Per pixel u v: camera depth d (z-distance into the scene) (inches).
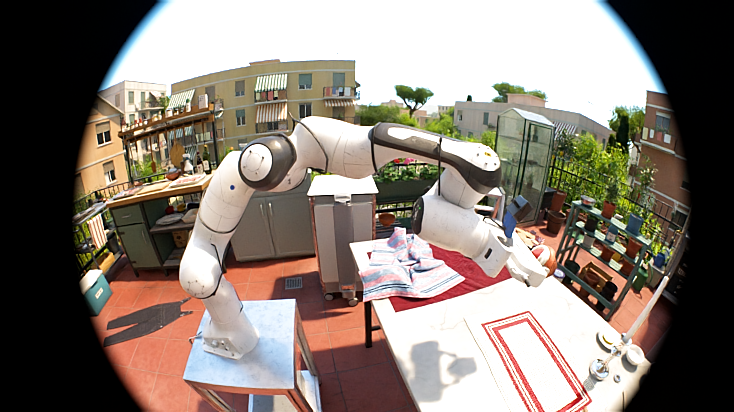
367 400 41.21
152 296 56.70
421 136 16.09
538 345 22.29
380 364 50.44
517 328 25.41
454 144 15.93
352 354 52.86
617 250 54.60
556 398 15.04
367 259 40.35
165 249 70.23
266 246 83.51
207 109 65.04
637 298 56.00
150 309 51.00
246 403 35.45
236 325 22.45
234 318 22.16
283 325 28.72
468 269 37.80
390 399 41.58
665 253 57.73
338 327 60.84
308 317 63.27
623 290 46.15
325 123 17.36
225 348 21.86
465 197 17.08
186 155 67.50
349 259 59.56
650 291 56.67
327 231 56.20
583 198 63.41
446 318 28.29
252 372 21.10
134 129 54.01
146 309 50.27
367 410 38.87
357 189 59.74
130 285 57.29
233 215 18.71
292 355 24.49
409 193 100.04
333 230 56.33
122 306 46.59
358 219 56.11
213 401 19.77
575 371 17.28
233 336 22.05
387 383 45.50
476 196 16.77
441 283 34.45
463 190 16.61
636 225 43.48
